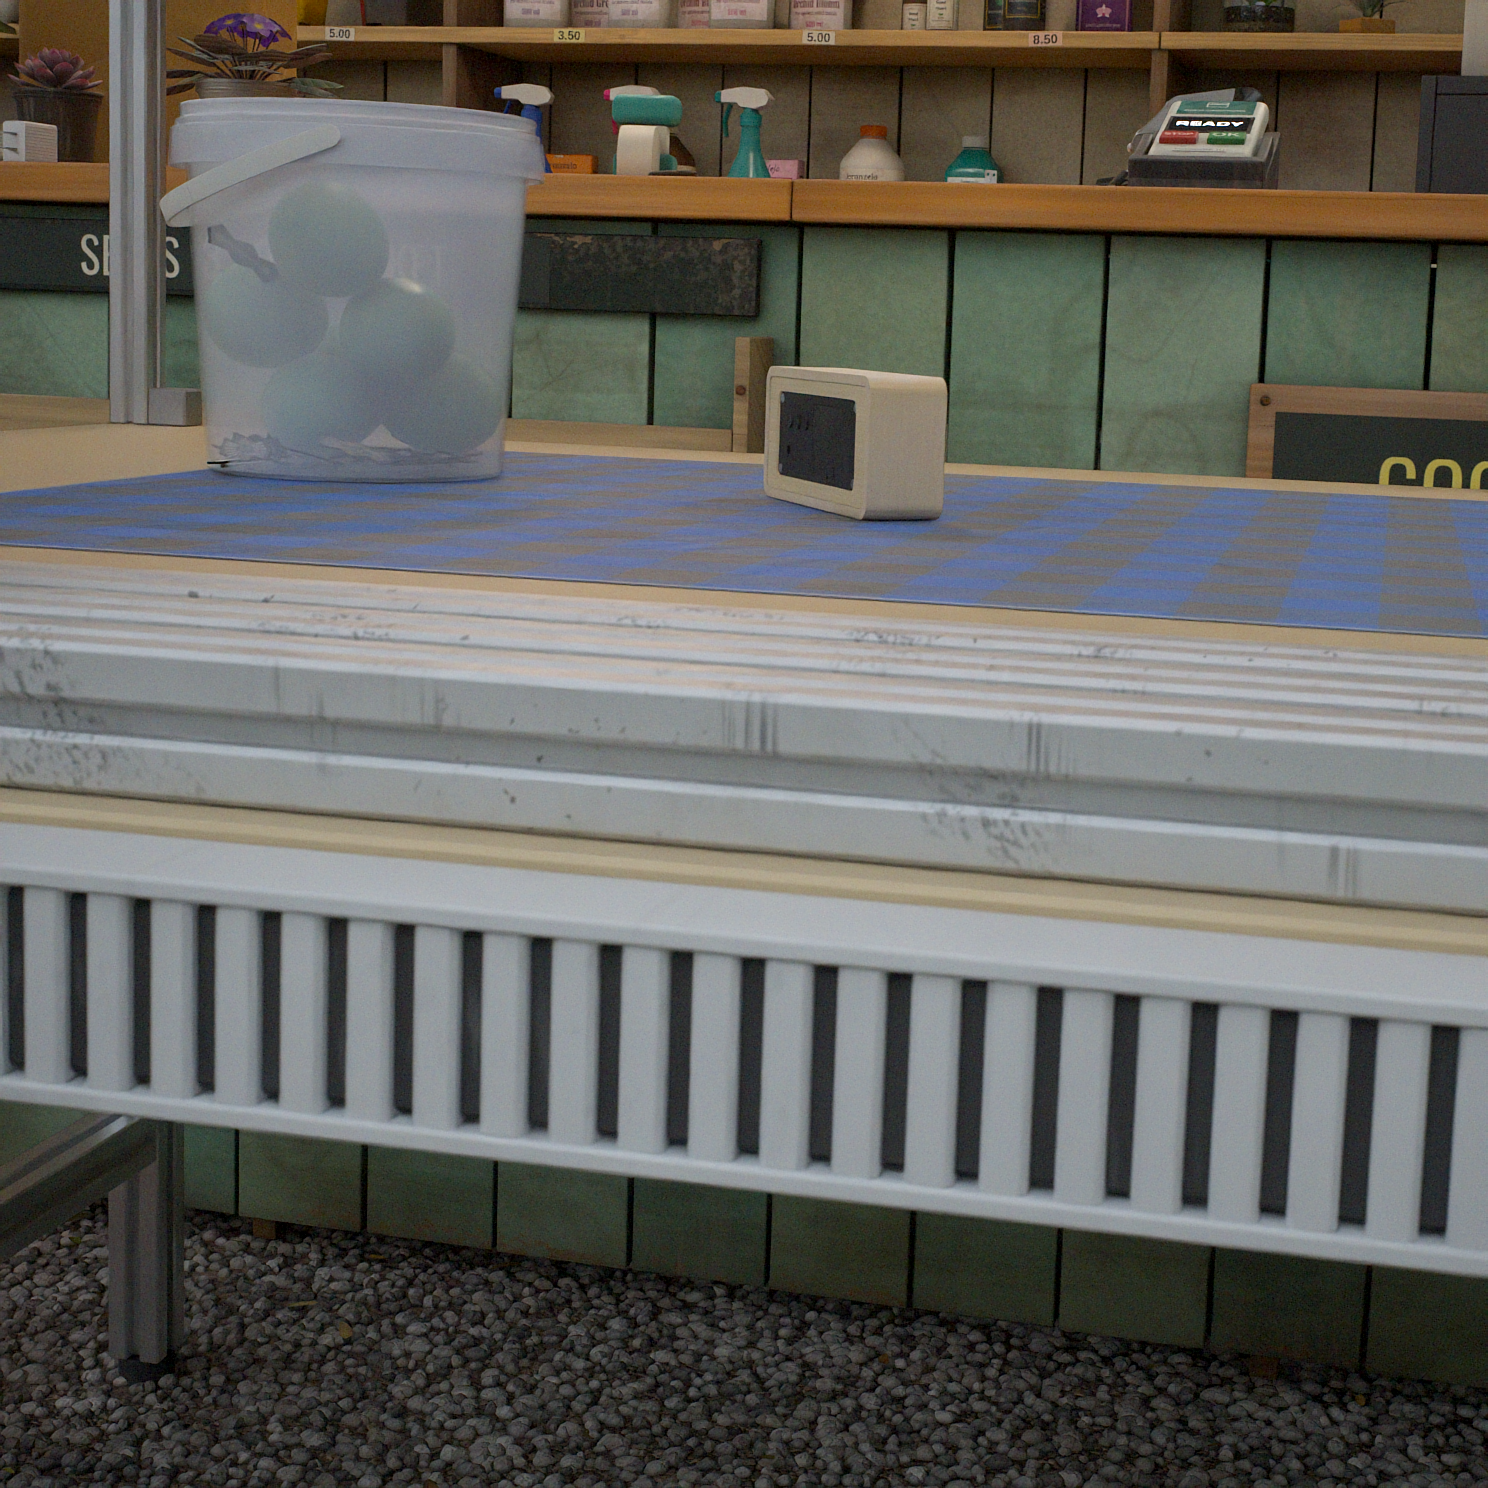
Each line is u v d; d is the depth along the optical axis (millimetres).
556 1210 1961
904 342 1811
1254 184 1740
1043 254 1780
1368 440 1722
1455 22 3586
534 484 1288
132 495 1130
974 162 3675
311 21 3783
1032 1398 1813
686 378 1858
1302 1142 376
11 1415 1725
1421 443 1713
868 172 3686
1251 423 1742
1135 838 419
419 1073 409
